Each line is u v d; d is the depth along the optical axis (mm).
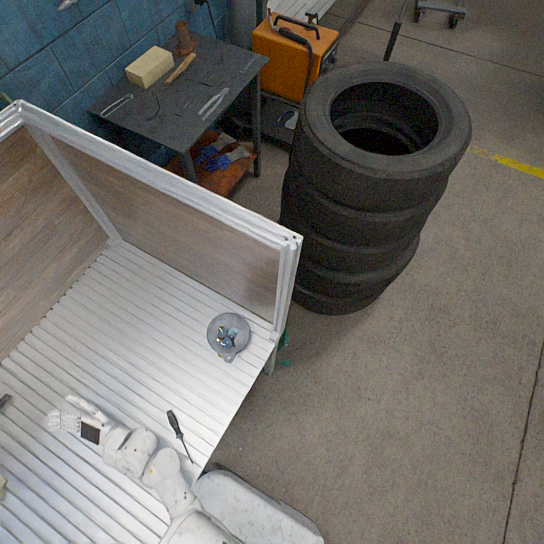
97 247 1285
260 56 1767
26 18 1241
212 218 771
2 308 1040
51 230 1063
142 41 1720
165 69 1694
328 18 3434
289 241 639
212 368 1128
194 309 1231
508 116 2812
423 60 3138
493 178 2525
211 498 1326
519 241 2286
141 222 1060
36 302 1147
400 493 1656
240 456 1725
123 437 879
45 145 886
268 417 1806
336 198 1211
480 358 1943
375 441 1756
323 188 1215
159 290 1251
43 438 1035
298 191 1367
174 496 863
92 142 754
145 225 1063
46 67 1373
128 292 1260
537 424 1793
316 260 1588
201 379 1113
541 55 3159
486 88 2965
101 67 1584
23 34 1254
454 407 1828
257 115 2029
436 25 3376
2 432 1043
